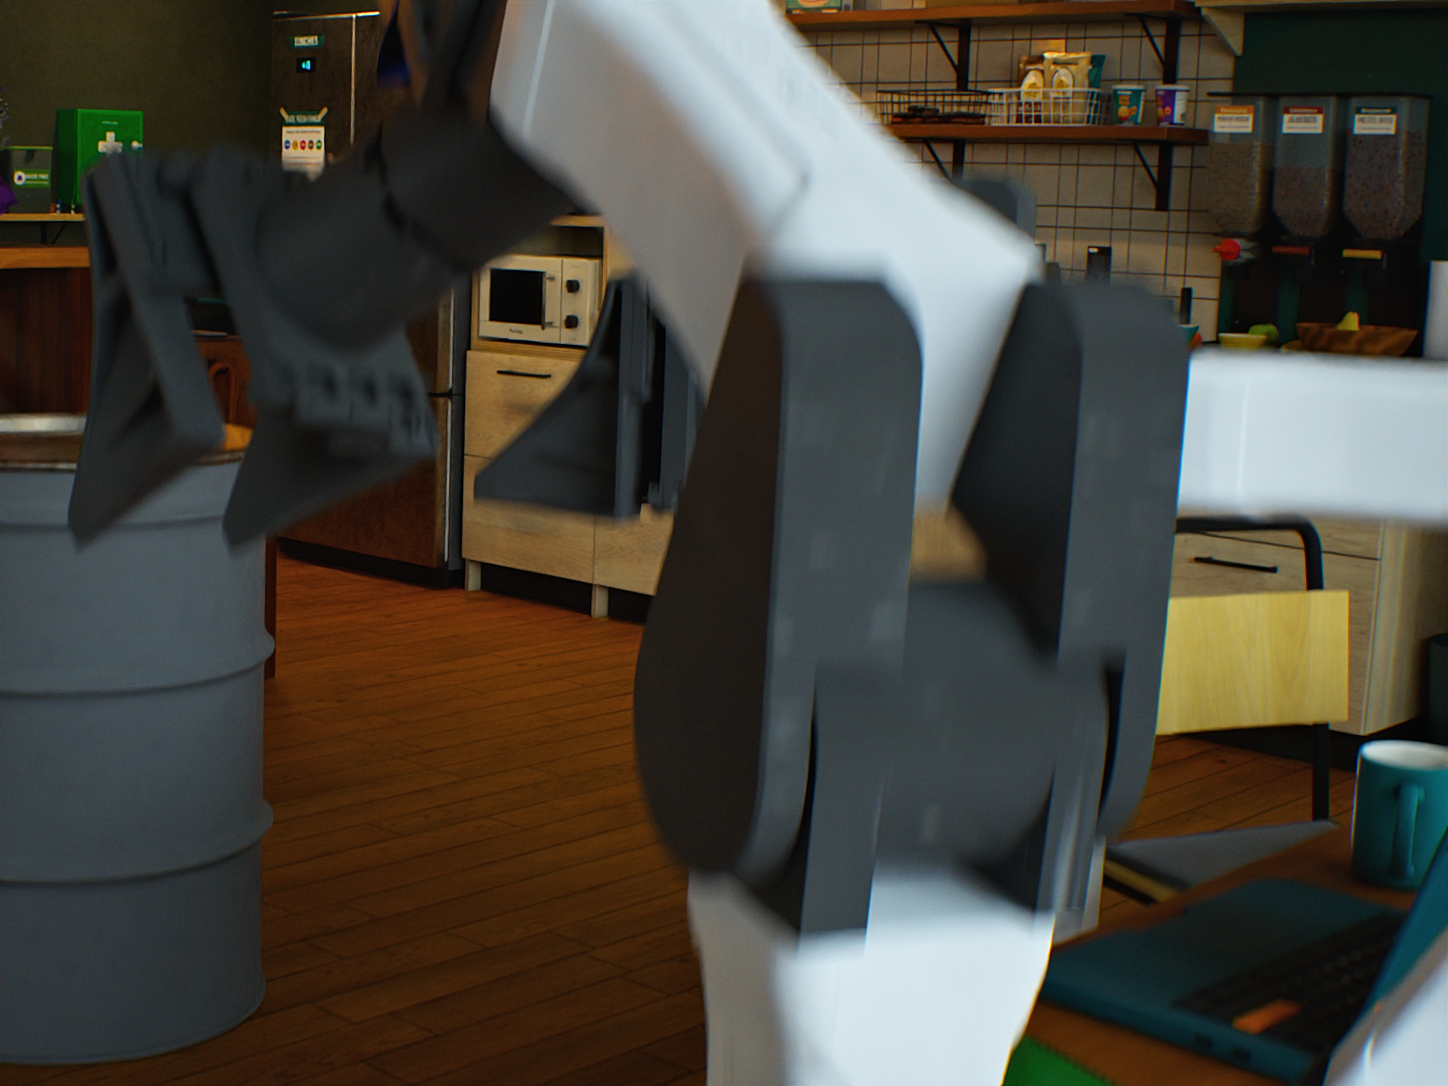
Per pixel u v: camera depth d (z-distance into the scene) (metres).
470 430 6.822
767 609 0.413
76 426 3.581
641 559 6.348
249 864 3.309
